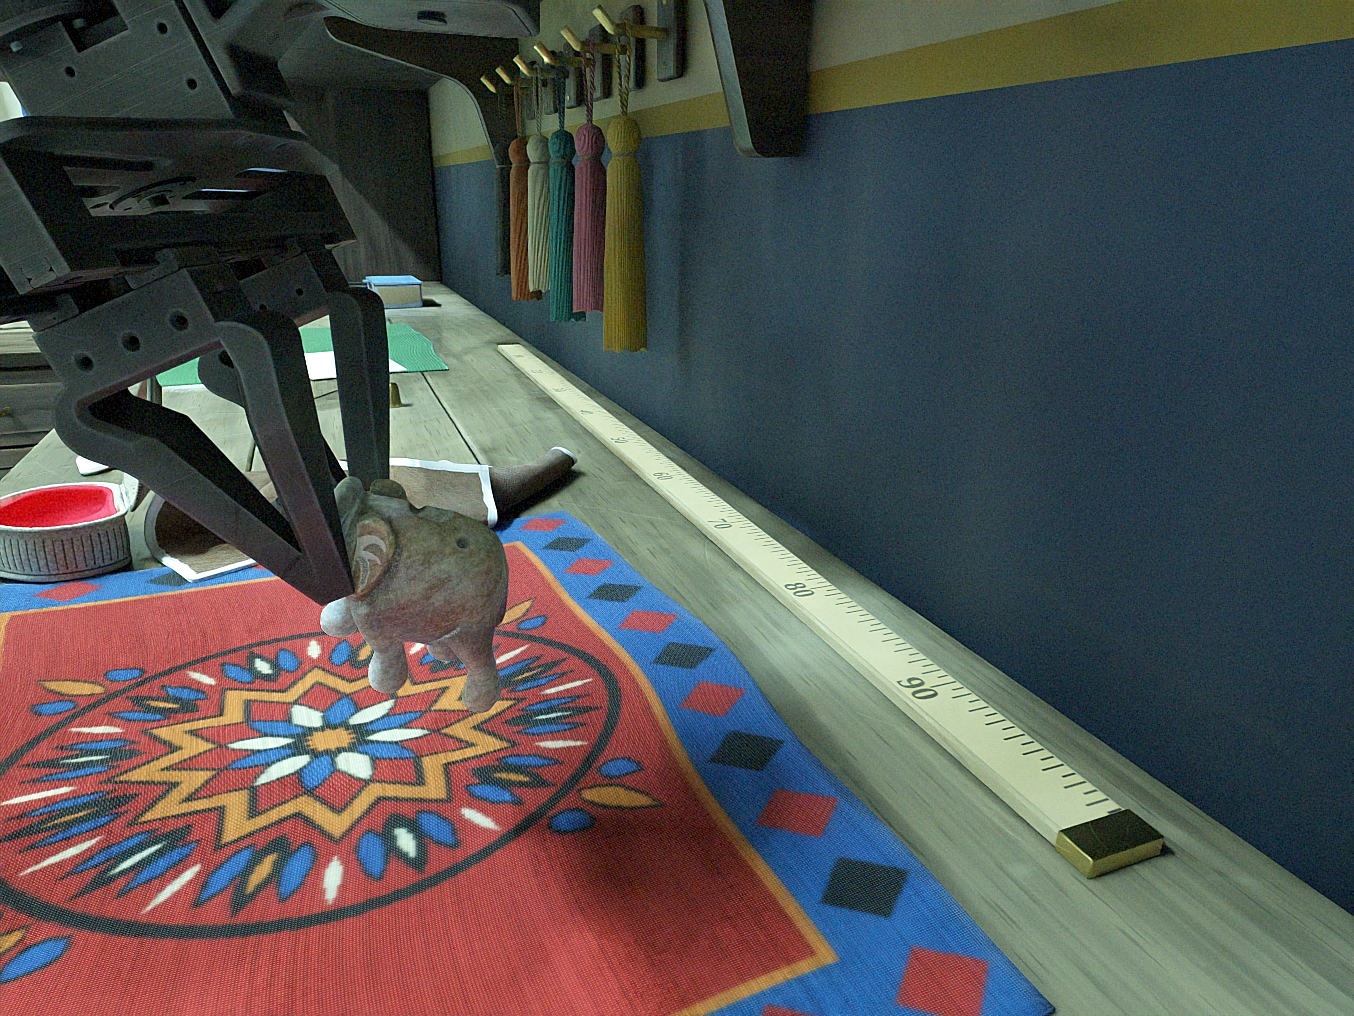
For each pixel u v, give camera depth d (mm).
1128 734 331
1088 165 318
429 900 254
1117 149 306
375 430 257
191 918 247
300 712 344
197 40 193
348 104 1773
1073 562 347
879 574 475
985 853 277
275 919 247
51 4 188
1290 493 264
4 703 346
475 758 318
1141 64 293
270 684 363
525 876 264
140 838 276
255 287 246
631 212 648
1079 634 348
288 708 346
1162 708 316
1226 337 277
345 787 301
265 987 226
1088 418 331
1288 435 263
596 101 805
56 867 264
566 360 1037
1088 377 329
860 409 473
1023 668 380
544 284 900
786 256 528
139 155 181
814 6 469
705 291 643
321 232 267
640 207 652
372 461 259
